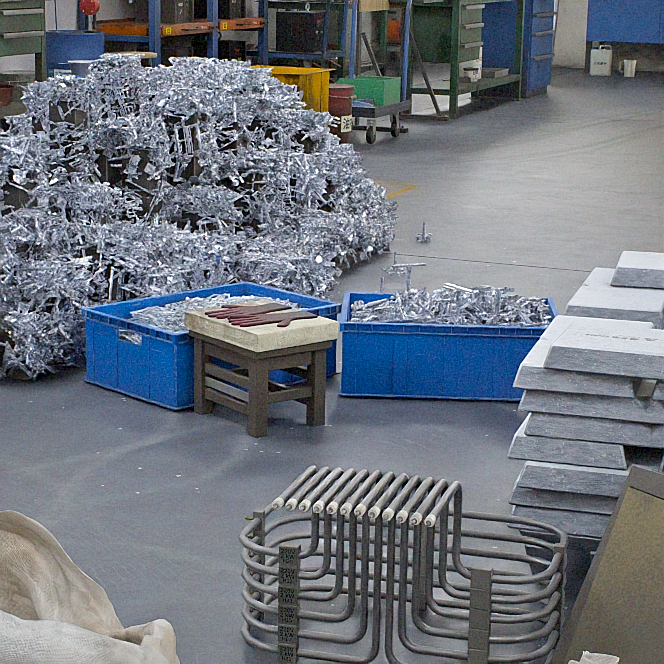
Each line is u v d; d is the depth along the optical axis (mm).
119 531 3546
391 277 6256
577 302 3707
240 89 6720
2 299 4811
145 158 5601
